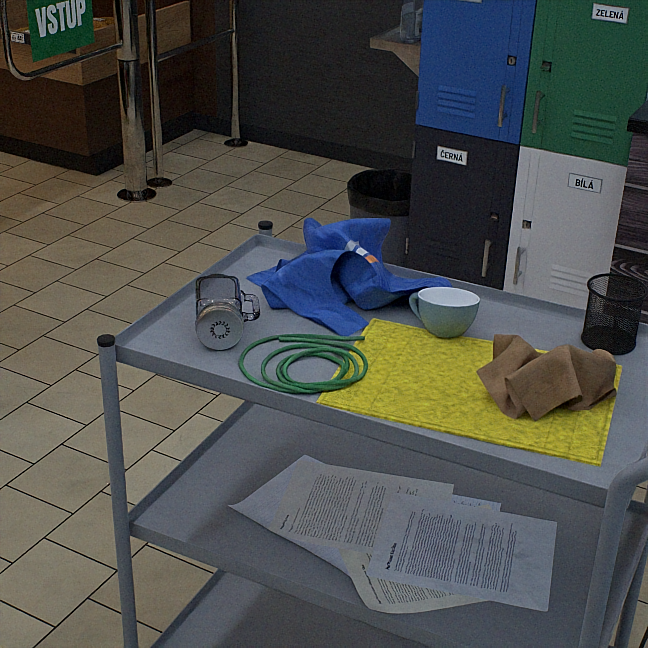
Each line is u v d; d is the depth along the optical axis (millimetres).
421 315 1660
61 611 2369
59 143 4577
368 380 1556
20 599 2398
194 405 3090
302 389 1520
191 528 1777
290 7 4636
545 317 1744
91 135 4504
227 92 4982
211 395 3137
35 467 2818
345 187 4561
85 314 3542
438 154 3040
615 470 1389
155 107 4367
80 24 3875
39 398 3102
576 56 2735
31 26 3668
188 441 2936
